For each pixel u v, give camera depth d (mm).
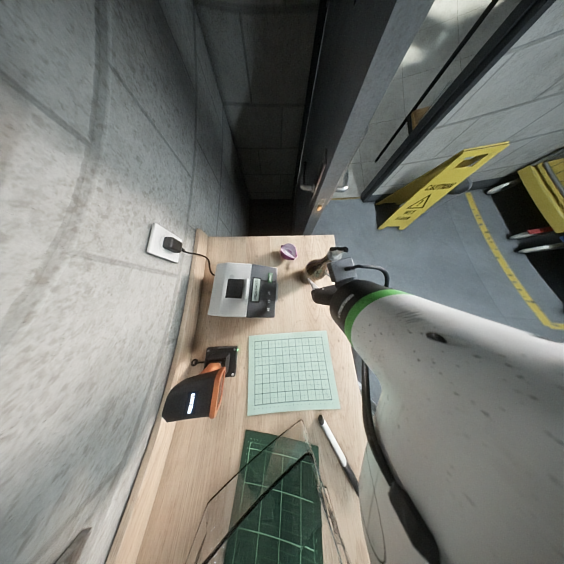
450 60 1275
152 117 388
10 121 216
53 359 226
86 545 305
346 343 464
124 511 350
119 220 286
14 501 229
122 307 285
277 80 826
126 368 300
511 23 877
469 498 85
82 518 290
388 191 1555
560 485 70
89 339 250
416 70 2125
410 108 1998
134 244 306
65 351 233
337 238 1559
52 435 238
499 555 82
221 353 441
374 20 250
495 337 95
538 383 78
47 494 250
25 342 208
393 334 119
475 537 86
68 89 264
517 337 95
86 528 299
